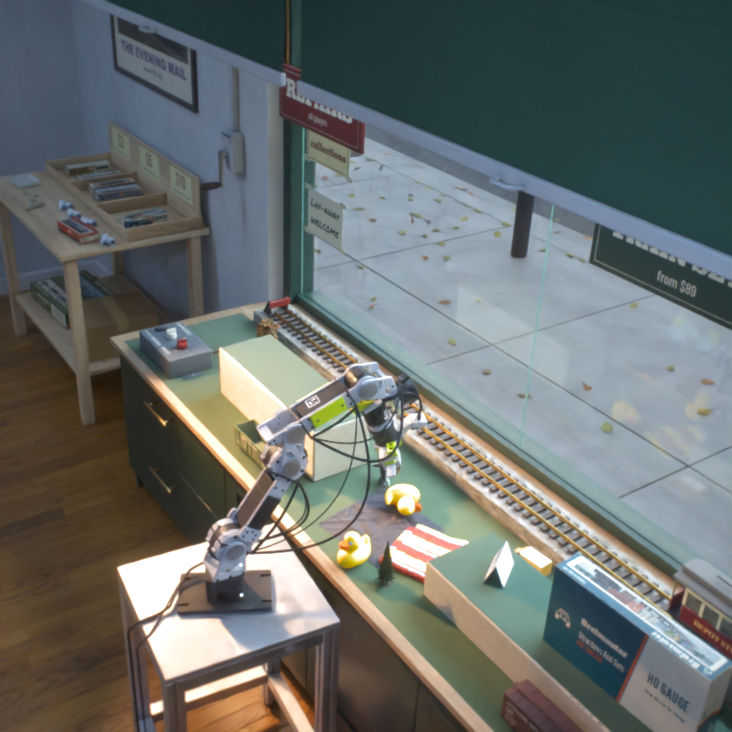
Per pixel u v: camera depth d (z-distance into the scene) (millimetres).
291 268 3485
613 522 2433
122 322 3909
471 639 2091
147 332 3153
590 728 1818
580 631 1869
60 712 2639
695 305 1692
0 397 4058
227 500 2765
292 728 2498
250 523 2095
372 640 2210
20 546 3233
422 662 2037
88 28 4431
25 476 3578
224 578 2125
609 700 1838
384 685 2232
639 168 1176
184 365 3035
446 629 2125
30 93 4607
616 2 1146
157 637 2070
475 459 2627
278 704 2697
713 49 1052
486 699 1956
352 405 2083
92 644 2862
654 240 1173
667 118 1124
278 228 3447
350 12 1597
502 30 1314
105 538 3289
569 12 1208
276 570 2274
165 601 2167
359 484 2585
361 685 2336
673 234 1151
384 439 2167
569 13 1208
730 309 1634
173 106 3850
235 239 3669
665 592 2190
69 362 3907
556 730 1791
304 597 2198
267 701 2661
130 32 4016
